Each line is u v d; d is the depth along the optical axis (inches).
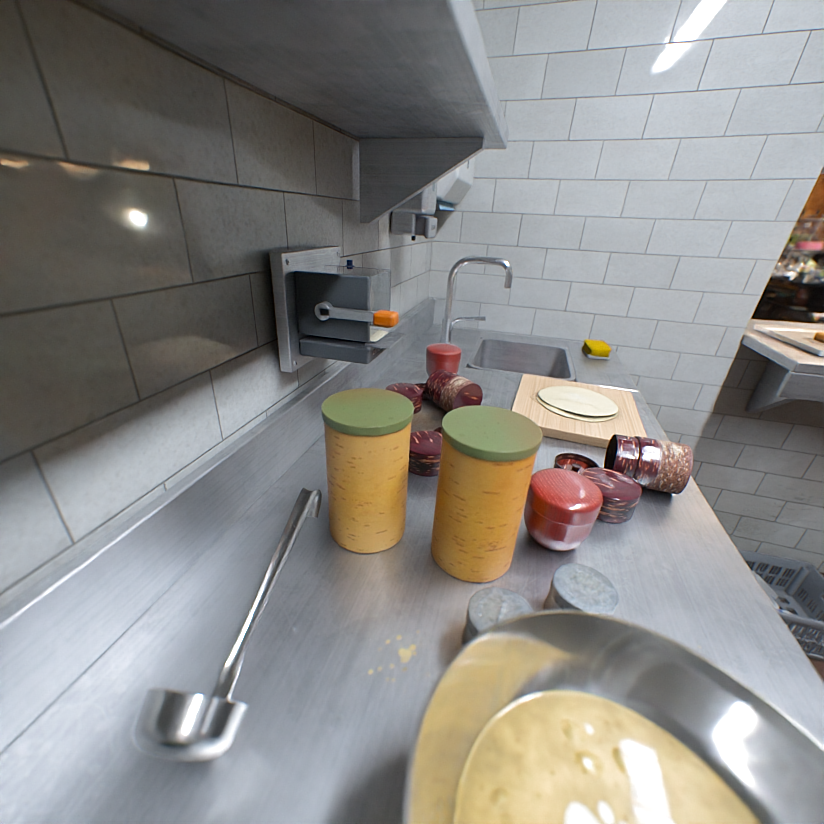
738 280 48.83
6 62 10.56
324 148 25.53
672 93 43.66
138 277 14.80
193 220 16.73
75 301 12.88
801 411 52.90
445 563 18.56
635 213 48.87
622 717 11.80
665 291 51.42
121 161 13.56
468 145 27.10
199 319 17.97
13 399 11.75
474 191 52.81
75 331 13.03
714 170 45.27
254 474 22.17
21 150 11.07
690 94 43.32
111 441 14.87
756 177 44.60
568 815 9.81
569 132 47.41
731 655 15.73
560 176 49.44
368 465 17.27
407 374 42.00
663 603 17.70
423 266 54.62
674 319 52.47
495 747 10.98
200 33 13.16
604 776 10.55
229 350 20.23
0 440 11.63
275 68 15.78
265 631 15.75
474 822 9.65
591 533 21.53
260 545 19.80
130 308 14.70
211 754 10.92
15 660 12.00
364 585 17.93
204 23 12.46
